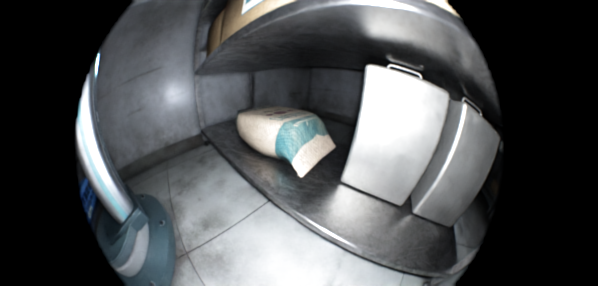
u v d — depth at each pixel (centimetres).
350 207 28.4
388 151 24.7
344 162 47.4
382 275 16.2
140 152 42.0
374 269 19.2
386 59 21.2
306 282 19.7
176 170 54.2
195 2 24.8
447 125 14.0
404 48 11.3
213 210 38.4
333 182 37.3
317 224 24.6
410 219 20.6
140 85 30.1
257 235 32.8
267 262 25.0
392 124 22.2
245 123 48.9
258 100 110.5
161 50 31.2
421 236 14.4
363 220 24.3
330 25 13.5
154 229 18.6
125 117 27.0
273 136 41.0
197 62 53.9
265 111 55.4
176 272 12.5
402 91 18.0
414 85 15.4
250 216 39.0
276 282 19.6
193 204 38.3
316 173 41.2
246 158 47.2
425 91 13.9
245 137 51.3
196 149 77.2
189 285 11.0
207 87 70.5
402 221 21.0
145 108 39.0
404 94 17.9
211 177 54.3
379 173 27.8
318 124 49.6
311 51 31.5
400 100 19.0
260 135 43.6
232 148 53.6
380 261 14.5
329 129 125.1
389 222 22.0
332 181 37.7
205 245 25.4
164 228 21.2
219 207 40.2
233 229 33.3
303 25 15.0
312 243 31.1
